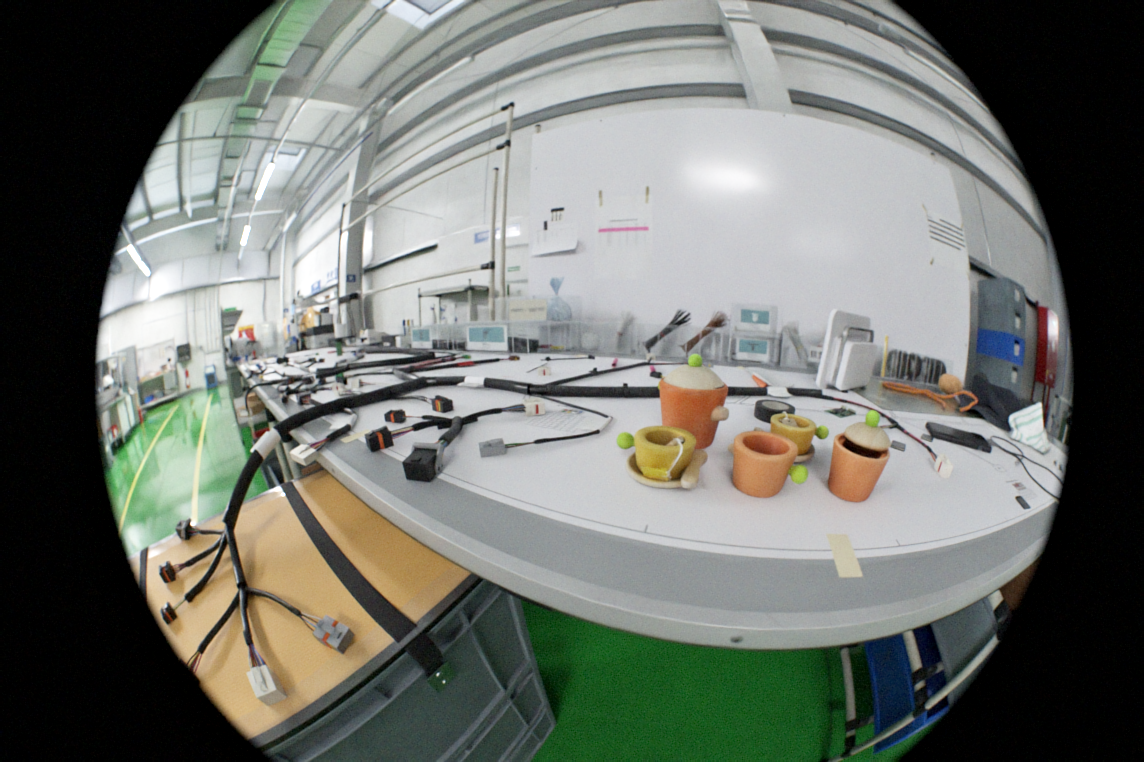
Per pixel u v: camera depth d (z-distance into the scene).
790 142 0.721
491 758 0.213
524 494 0.224
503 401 0.471
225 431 1.876
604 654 0.737
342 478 0.231
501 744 0.247
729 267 0.958
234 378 1.661
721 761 0.267
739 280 0.954
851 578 0.103
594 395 0.489
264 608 0.105
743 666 0.597
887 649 0.269
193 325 3.116
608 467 0.268
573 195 1.114
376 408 0.417
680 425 0.288
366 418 0.370
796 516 0.173
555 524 0.190
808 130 0.666
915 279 0.624
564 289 1.222
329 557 0.208
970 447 0.167
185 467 0.906
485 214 3.023
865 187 0.634
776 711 0.378
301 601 0.140
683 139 0.888
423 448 0.253
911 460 0.201
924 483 0.155
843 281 0.786
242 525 0.184
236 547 0.134
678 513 0.197
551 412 0.421
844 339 0.477
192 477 0.875
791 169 0.758
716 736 0.364
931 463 0.180
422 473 0.227
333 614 0.145
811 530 0.154
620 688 0.600
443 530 0.173
